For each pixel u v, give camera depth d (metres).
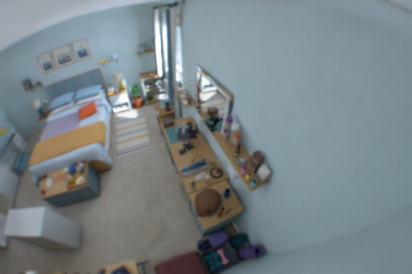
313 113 0.556
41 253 1.175
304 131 0.623
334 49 0.385
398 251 0.136
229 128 1.127
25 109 2.331
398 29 0.167
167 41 1.816
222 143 1.182
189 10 1.311
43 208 1.086
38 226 0.937
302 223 0.733
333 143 0.497
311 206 0.657
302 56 0.517
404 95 0.215
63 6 0.599
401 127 0.242
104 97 3.006
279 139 0.792
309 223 0.681
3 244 0.894
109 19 2.270
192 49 1.551
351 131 0.415
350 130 0.418
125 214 1.882
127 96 3.354
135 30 2.668
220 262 1.491
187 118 2.240
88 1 0.754
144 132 3.054
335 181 0.511
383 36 0.218
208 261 1.536
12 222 0.838
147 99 3.721
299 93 0.594
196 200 1.058
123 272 1.037
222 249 1.605
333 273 0.289
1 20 0.211
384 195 0.308
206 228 1.205
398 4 0.121
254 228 1.340
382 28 0.210
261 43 0.694
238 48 0.875
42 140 1.942
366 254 0.239
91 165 2.102
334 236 0.524
